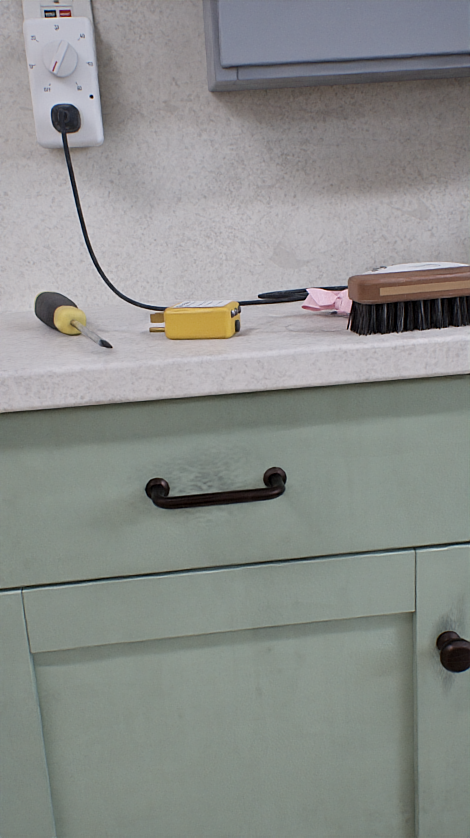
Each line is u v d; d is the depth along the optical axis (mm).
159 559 690
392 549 718
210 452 670
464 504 706
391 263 979
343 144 938
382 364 645
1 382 618
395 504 699
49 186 917
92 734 736
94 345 701
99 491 669
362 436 680
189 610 705
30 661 702
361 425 678
